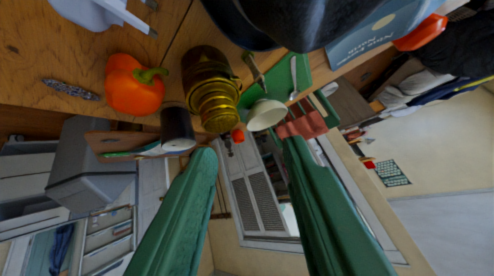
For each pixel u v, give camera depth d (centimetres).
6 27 11.1
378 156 274.6
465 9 104.7
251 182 197.1
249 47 18.8
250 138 207.0
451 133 219.8
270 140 258.7
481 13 90.8
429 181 229.6
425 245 147.2
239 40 17.7
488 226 143.4
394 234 100.1
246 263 184.6
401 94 178.2
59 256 187.6
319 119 63.7
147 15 13.3
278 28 10.0
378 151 275.4
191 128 27.9
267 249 164.1
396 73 173.0
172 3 13.0
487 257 116.9
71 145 86.8
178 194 5.7
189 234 5.5
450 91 155.7
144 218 166.4
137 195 242.8
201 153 7.7
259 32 18.5
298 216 5.6
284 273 149.9
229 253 207.0
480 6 112.1
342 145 127.0
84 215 110.8
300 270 139.6
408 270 94.0
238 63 22.8
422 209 203.7
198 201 6.5
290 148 6.1
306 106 72.1
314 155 112.8
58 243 190.8
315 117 64.9
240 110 38.8
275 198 168.7
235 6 14.7
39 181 92.0
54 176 80.3
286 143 6.6
